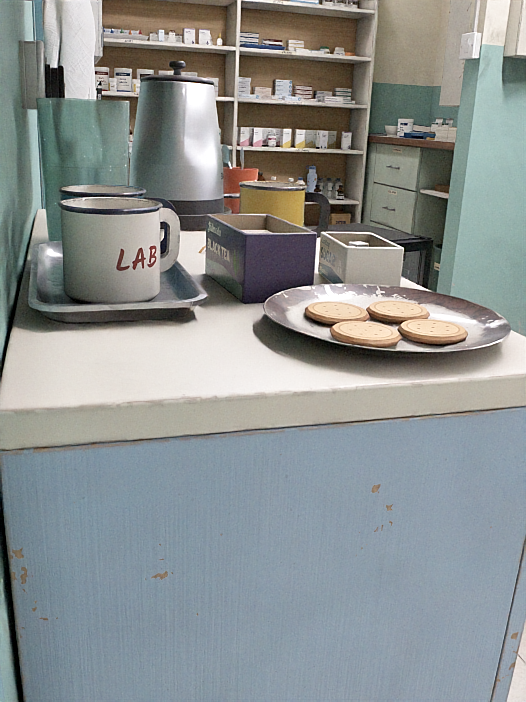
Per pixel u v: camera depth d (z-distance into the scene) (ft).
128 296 1.804
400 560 1.564
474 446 1.516
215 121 3.205
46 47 8.252
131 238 1.760
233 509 1.391
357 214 15.045
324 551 1.493
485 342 1.561
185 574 1.409
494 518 1.606
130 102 13.781
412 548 1.563
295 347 1.599
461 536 1.594
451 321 1.812
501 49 7.724
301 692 1.614
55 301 1.869
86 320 1.695
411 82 15.322
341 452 1.420
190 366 1.446
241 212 2.738
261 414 1.337
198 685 1.517
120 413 1.254
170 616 1.434
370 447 1.437
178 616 1.439
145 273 1.820
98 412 1.241
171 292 2.018
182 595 1.425
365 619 1.594
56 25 8.213
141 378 1.367
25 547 1.287
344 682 1.644
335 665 1.616
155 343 1.582
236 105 13.525
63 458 1.251
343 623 1.579
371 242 2.379
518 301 8.919
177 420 1.291
